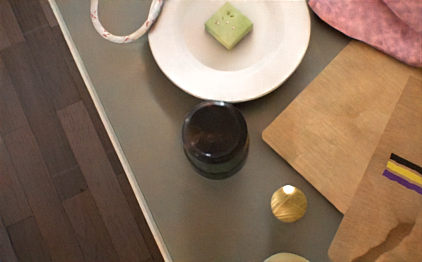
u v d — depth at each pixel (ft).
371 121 2.283
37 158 4.836
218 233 2.226
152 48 2.324
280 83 2.273
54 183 4.782
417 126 2.267
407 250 2.163
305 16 2.336
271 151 2.294
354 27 2.337
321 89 2.320
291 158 2.259
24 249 4.663
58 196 4.756
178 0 2.389
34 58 5.047
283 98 2.343
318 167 2.247
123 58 2.407
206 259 2.205
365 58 2.345
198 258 2.207
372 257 2.161
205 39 2.373
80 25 2.448
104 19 2.451
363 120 2.285
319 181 2.234
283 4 2.368
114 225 4.684
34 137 4.883
